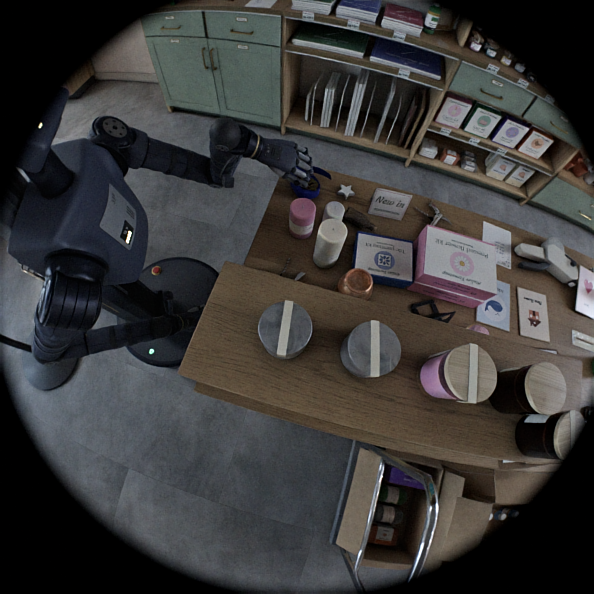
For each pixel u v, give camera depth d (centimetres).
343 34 148.1
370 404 39.8
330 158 198.5
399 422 39.1
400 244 73.0
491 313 72.6
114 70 217.7
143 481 115.4
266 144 64.2
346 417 38.9
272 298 45.1
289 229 77.6
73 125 200.8
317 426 59.7
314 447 127.4
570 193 167.8
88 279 48.3
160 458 120.2
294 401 39.3
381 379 41.3
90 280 48.6
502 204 195.4
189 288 126.0
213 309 43.7
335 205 73.2
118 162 63.2
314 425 59.7
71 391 127.3
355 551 83.6
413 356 43.0
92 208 51.9
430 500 51.1
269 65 156.0
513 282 77.3
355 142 194.1
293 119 198.6
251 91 175.3
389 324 44.7
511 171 184.9
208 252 162.8
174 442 123.5
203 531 109.5
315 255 71.4
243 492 117.7
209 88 179.2
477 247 68.9
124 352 137.4
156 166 73.7
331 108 182.8
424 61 144.1
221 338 42.0
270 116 190.4
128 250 64.1
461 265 66.4
